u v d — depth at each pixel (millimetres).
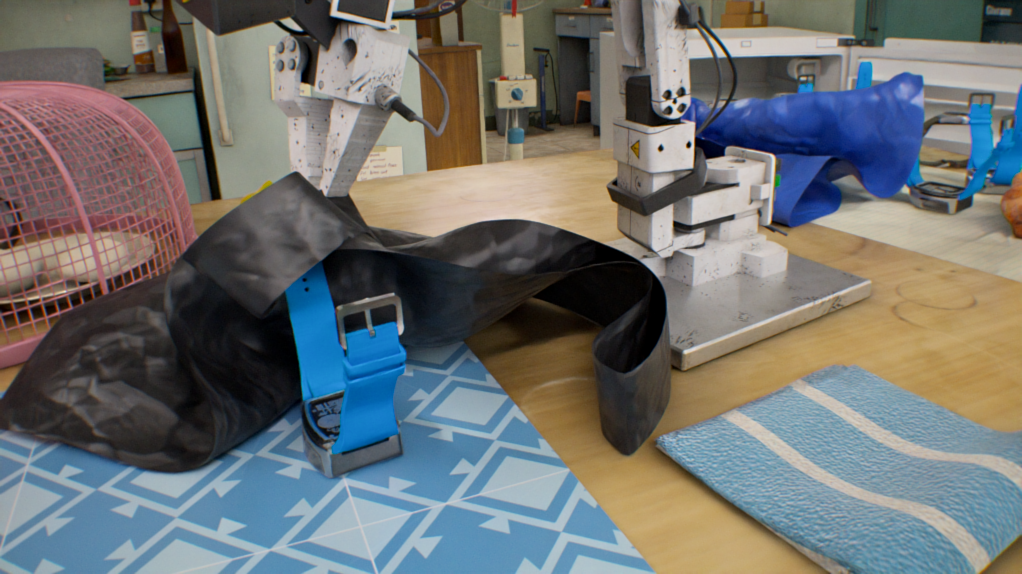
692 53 1923
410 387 424
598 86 4917
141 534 311
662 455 352
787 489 310
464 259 402
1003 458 298
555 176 885
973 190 669
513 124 2457
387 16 378
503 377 432
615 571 281
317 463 347
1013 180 652
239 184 1875
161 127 1895
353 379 302
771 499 306
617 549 293
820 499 299
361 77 380
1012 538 270
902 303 500
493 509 320
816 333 465
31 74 1424
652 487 330
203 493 337
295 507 326
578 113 5628
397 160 2005
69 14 2147
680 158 473
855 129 721
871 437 345
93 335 401
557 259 409
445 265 351
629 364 407
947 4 2971
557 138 5133
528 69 5476
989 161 647
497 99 2332
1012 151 701
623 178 509
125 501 332
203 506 328
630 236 518
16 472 355
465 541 301
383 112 400
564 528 306
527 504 322
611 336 390
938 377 405
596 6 5114
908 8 3156
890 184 728
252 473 351
